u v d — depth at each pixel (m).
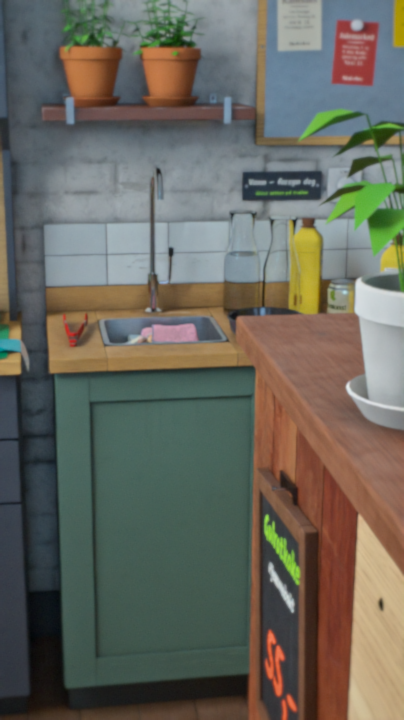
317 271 2.628
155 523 2.449
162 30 2.413
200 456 2.421
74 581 2.449
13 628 2.458
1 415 2.317
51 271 2.672
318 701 0.962
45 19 2.525
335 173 2.714
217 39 2.597
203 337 2.657
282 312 2.506
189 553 2.482
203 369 2.357
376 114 2.684
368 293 0.815
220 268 2.735
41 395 2.771
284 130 2.661
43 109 2.380
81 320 2.606
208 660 2.558
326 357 1.023
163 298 2.725
